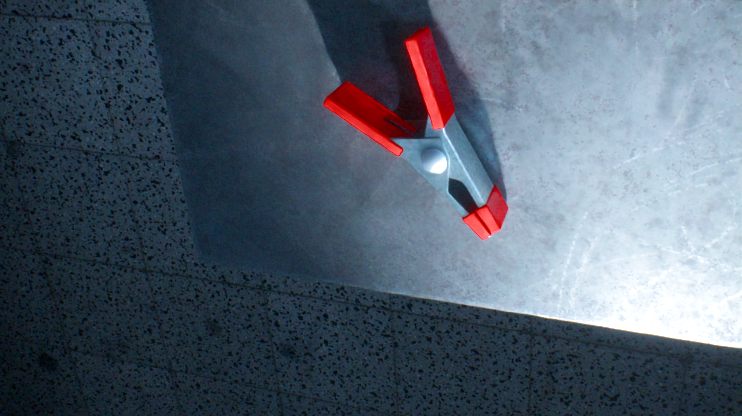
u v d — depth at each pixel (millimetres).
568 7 326
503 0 333
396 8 348
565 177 361
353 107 361
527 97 349
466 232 390
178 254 1647
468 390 1583
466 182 351
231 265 446
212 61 389
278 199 415
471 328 1510
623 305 383
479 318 1494
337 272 426
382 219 402
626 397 1477
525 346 1492
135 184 1594
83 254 1731
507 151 364
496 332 1497
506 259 391
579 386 1498
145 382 1866
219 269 1632
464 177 350
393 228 402
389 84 366
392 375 1625
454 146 347
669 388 1440
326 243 419
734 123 328
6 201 1726
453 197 355
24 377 1996
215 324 1709
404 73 361
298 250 427
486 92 354
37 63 1527
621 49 328
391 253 410
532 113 352
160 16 386
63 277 1783
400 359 1599
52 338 1893
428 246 401
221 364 1761
